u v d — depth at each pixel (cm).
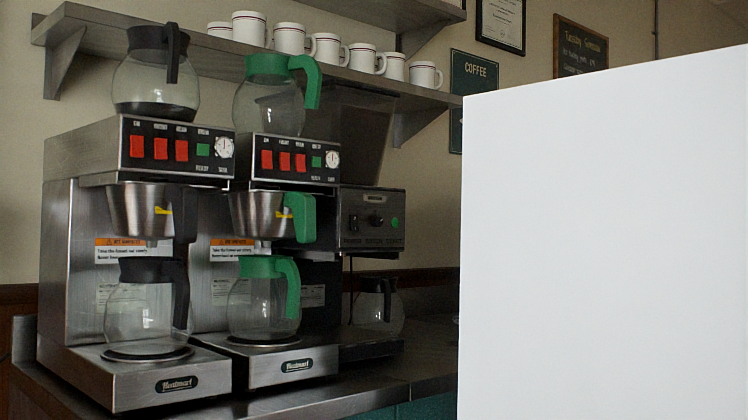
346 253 146.7
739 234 78.9
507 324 106.2
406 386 122.3
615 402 90.8
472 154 113.6
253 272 121.4
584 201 96.0
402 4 185.4
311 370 119.1
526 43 266.7
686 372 83.3
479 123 112.6
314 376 119.5
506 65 256.7
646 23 347.3
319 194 124.8
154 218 104.2
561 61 283.4
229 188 118.3
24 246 135.6
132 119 96.9
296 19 185.6
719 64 81.5
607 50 312.3
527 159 104.4
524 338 103.4
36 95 137.5
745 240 78.4
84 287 115.3
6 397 132.8
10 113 134.0
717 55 81.7
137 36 106.8
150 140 98.9
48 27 125.5
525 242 104.0
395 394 120.2
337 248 132.7
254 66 123.3
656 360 86.5
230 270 136.0
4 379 132.6
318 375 120.2
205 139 105.3
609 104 93.4
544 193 101.6
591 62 302.1
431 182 225.1
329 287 160.2
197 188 110.8
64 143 117.6
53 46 137.9
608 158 93.2
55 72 137.3
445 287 223.7
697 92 83.6
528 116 104.5
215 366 105.5
